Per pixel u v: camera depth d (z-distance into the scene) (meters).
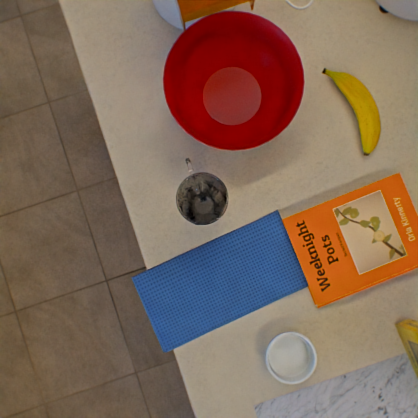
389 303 1.201
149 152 1.222
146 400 2.084
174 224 1.212
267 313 1.200
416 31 1.240
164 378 2.089
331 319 1.199
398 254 1.182
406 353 1.194
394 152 1.223
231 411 1.186
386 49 1.238
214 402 1.187
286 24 1.241
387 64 1.235
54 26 2.175
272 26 1.129
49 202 2.131
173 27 1.240
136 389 2.086
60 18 2.177
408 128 1.226
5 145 2.145
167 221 1.212
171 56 1.130
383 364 1.192
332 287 1.176
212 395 1.188
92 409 2.081
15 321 2.102
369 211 1.187
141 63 1.235
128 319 2.103
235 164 1.220
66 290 2.109
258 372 1.192
